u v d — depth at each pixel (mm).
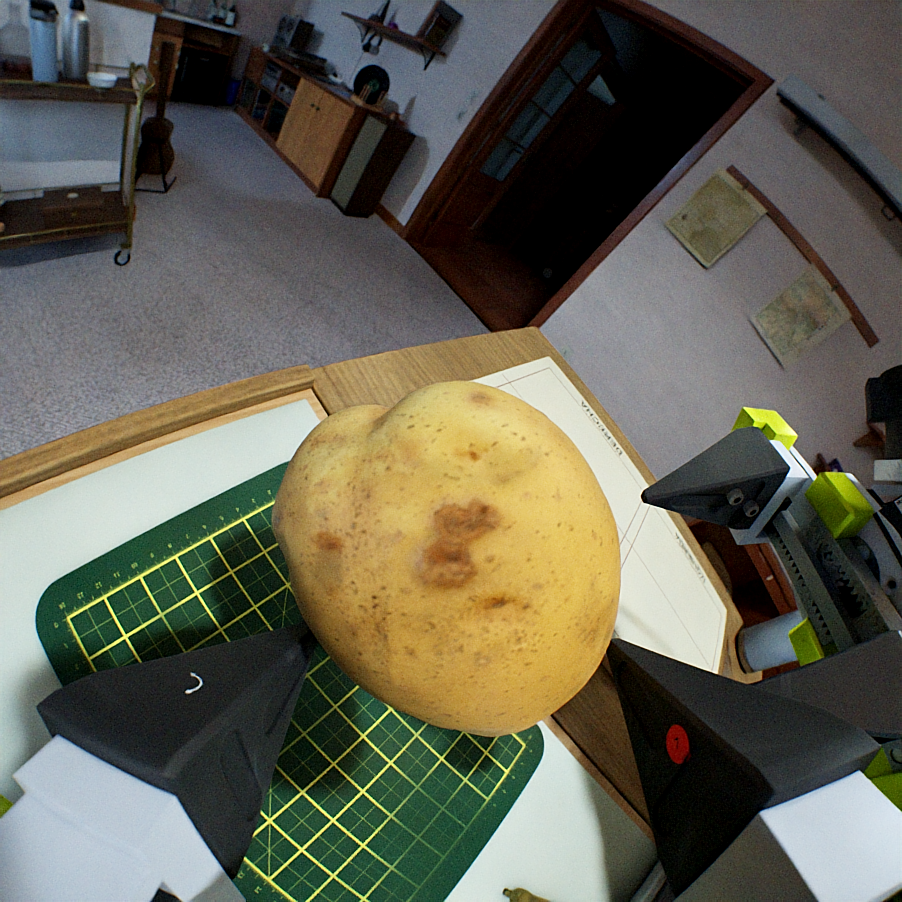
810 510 111
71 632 124
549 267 3792
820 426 1326
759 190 1146
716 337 1582
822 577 87
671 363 1790
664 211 1510
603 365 2054
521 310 3003
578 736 250
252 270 1617
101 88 586
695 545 541
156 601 162
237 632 179
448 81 1876
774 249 1226
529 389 468
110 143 956
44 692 102
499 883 151
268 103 2584
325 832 135
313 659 194
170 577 173
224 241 1620
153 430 203
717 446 118
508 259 3672
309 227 2088
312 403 300
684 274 1577
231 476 230
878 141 699
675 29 994
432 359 415
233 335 1364
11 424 699
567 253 4061
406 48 1913
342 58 2268
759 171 1117
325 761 161
